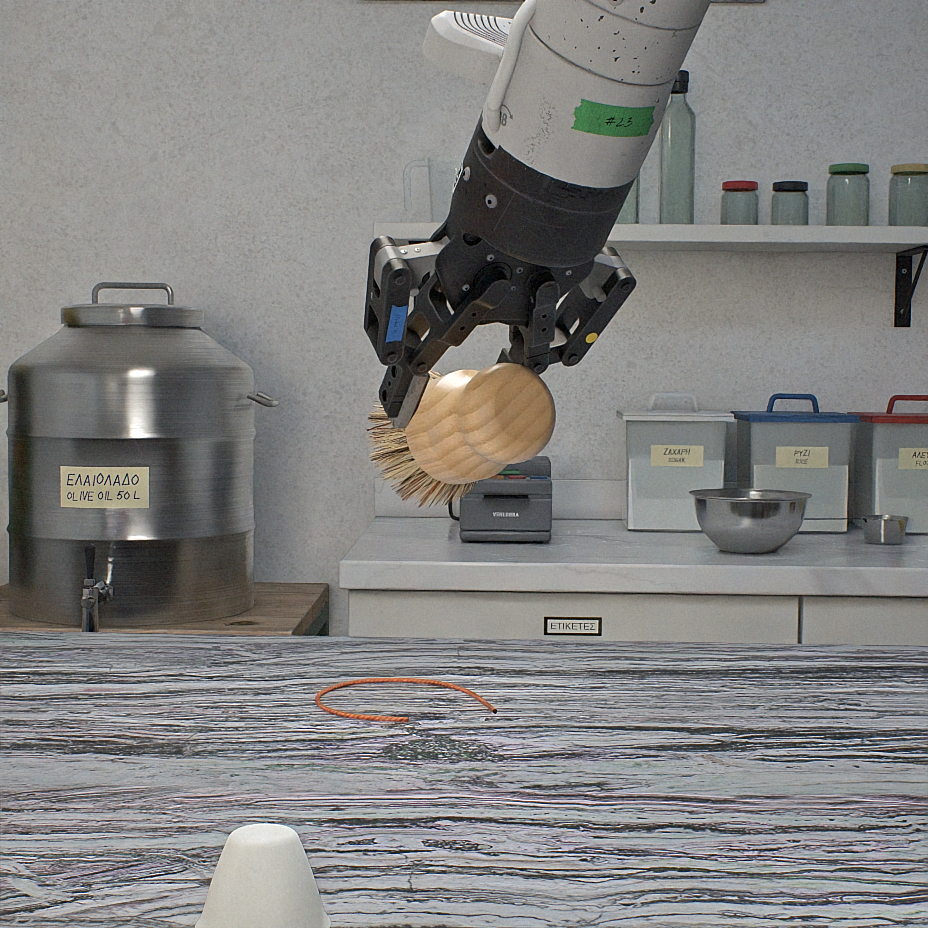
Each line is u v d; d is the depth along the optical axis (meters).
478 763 1.184
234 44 2.692
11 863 0.938
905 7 2.665
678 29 0.626
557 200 0.667
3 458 2.747
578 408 2.721
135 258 2.719
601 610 2.134
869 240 2.494
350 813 1.049
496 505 2.332
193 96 2.699
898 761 1.204
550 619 2.134
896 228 2.492
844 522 2.523
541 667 1.562
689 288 2.704
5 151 2.712
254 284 2.718
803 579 2.109
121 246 2.719
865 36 2.670
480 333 2.716
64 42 2.697
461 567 2.117
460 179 0.697
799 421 2.499
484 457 0.743
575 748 1.234
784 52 2.674
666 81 0.646
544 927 0.841
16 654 1.601
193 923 0.841
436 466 0.766
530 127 0.652
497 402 0.727
